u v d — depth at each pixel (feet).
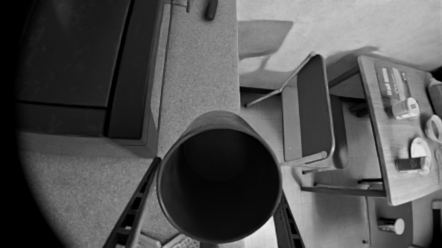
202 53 1.748
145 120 0.621
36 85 0.494
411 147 3.066
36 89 0.491
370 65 3.352
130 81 0.600
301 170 4.942
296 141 3.430
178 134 1.463
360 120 6.180
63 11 0.585
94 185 1.176
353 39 3.172
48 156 1.126
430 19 2.660
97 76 0.565
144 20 0.681
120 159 1.281
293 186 4.734
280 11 2.559
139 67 0.623
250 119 4.936
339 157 3.622
